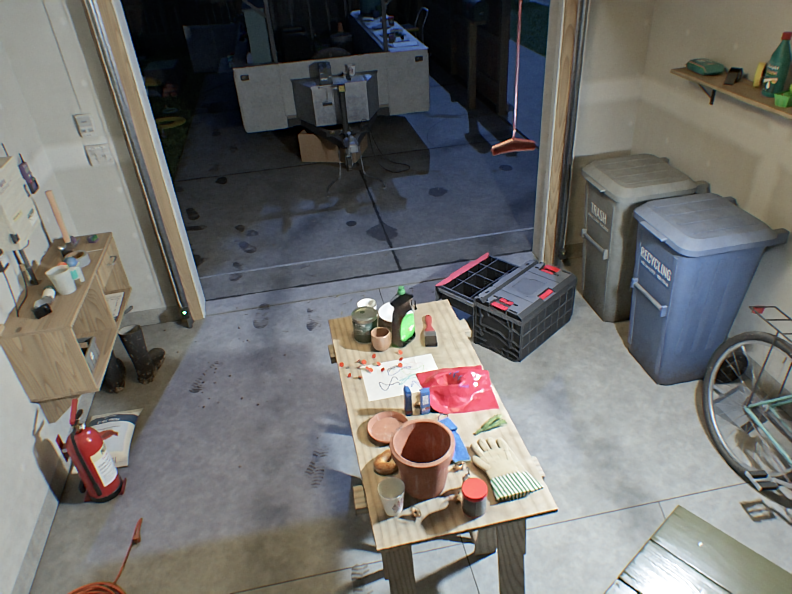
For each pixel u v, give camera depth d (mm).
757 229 2803
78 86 3272
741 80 2994
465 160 6289
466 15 7134
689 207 3032
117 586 2496
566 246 4446
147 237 3794
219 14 12331
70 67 3217
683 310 2985
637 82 3875
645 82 3844
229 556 2611
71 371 2744
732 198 3170
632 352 3519
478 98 8142
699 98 3370
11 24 3066
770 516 2612
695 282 2885
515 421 3166
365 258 4703
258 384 3538
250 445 3141
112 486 2881
